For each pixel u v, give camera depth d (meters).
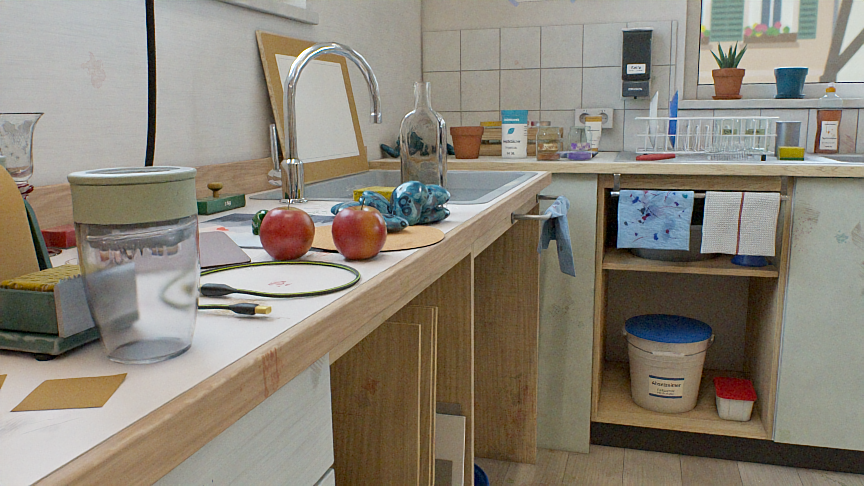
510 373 2.031
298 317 0.551
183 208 0.443
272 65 1.526
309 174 1.613
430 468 1.119
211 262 0.746
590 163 1.943
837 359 1.866
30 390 0.406
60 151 1.004
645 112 2.415
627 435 2.143
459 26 2.558
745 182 1.875
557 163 1.970
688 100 2.357
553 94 2.496
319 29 1.791
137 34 1.148
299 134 1.597
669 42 2.352
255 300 0.602
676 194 1.865
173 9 1.233
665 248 1.900
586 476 1.989
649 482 1.949
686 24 2.460
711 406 2.169
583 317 2.052
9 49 0.913
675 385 2.095
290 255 0.759
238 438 0.458
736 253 1.846
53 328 0.456
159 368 0.441
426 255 0.816
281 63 1.567
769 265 1.974
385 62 2.255
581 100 2.475
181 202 0.441
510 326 2.005
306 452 0.556
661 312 2.506
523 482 1.963
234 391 0.434
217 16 1.362
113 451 0.333
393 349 1.020
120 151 1.123
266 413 0.493
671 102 2.156
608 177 1.979
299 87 1.632
